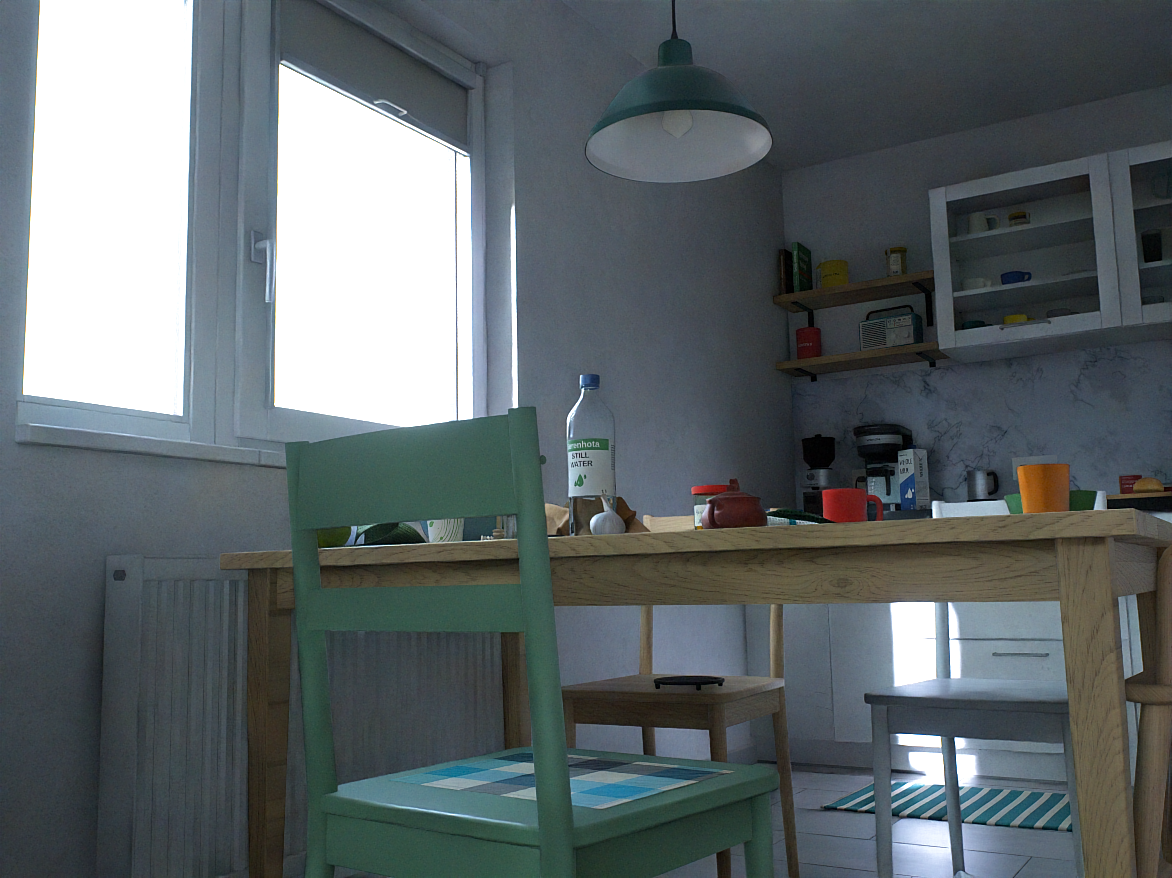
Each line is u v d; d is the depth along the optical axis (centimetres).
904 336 432.2
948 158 448.4
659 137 213.5
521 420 103.4
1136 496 351.1
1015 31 365.4
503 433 105.1
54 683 182.4
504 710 250.1
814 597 139.8
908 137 451.6
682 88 186.6
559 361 321.0
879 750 212.1
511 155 310.7
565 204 331.3
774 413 456.2
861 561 137.0
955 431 435.0
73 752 184.2
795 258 458.0
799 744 402.8
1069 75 398.6
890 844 210.2
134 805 178.8
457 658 251.5
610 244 352.3
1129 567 149.8
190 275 225.6
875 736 212.9
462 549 164.0
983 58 384.0
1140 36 370.7
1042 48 377.6
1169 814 157.1
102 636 190.5
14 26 186.4
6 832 173.6
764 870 127.8
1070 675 121.7
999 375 428.2
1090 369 411.1
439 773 133.3
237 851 195.5
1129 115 413.7
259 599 190.5
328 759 122.7
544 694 102.0
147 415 214.2
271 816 186.4
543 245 319.1
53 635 183.0
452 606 107.8
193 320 224.7
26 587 179.7
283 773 189.2
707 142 212.8
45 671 181.2
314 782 122.1
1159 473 395.6
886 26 360.1
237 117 239.0
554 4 335.9
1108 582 120.6
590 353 336.1
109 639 186.0
